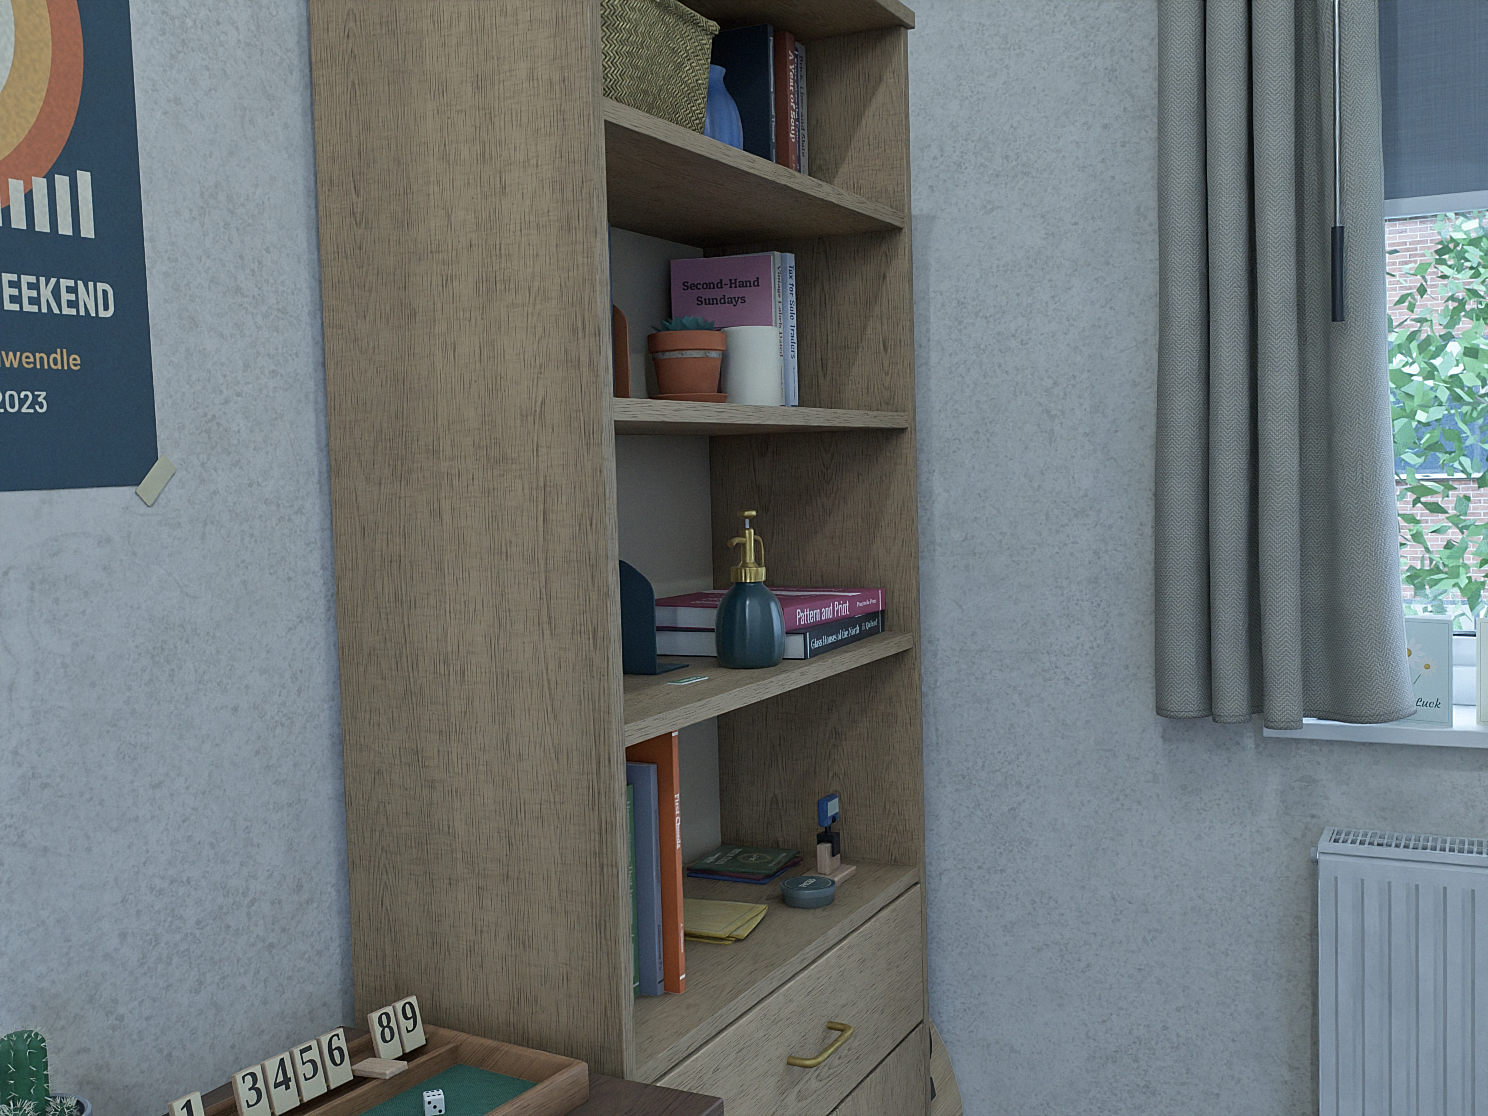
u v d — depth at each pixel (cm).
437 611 137.5
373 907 143.4
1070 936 233.4
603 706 129.9
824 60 197.6
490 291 132.4
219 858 132.8
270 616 138.3
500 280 131.9
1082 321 226.2
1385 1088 201.8
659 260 196.9
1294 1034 218.9
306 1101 120.5
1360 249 192.3
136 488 124.7
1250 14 205.7
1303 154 204.5
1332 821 214.5
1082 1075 233.9
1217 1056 224.2
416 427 137.2
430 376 136.1
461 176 133.0
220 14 132.8
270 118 138.3
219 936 132.8
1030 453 231.2
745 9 184.0
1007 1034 239.1
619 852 130.5
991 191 231.3
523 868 134.9
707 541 209.0
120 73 123.1
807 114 199.2
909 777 198.8
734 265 185.2
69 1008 118.9
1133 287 222.4
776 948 167.0
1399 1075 200.4
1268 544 197.9
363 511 140.7
